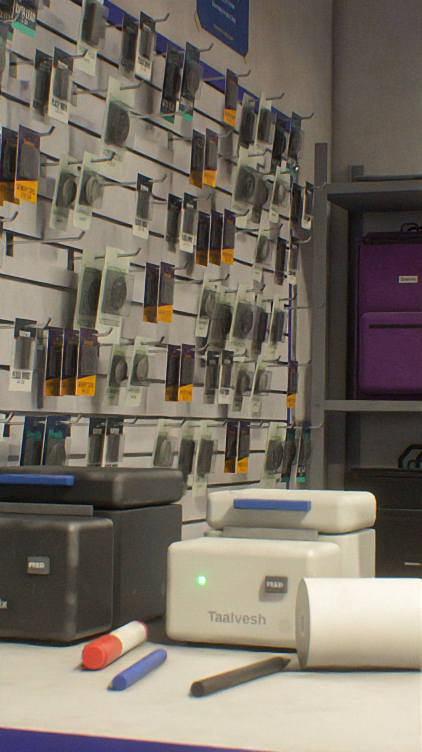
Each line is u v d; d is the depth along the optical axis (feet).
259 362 11.768
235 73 12.378
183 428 10.663
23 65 8.785
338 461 14.880
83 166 8.819
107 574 3.853
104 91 9.326
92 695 3.039
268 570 3.646
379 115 14.866
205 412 11.562
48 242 8.547
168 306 10.045
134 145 10.286
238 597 3.669
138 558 4.037
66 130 9.313
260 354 12.378
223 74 12.114
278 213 12.353
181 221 10.269
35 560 3.696
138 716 2.826
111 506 3.946
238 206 11.482
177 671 3.355
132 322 10.263
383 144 14.842
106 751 2.635
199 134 10.813
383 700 3.034
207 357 11.022
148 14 10.685
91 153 9.649
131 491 3.993
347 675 3.337
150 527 4.113
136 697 3.025
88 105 9.605
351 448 14.827
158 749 2.602
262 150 11.956
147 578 4.095
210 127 11.644
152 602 4.127
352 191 13.640
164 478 4.207
